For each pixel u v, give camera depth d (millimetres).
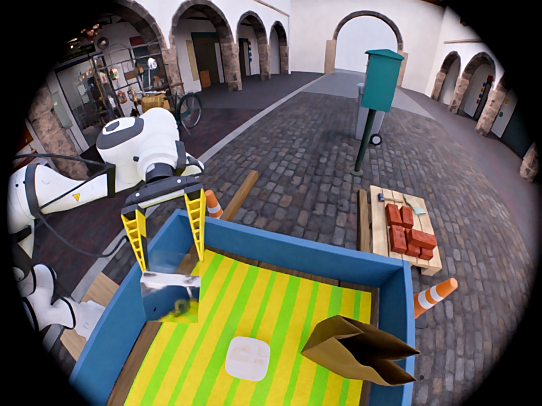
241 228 545
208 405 328
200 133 3074
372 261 458
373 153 2442
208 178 2063
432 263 1073
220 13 3559
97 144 250
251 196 1826
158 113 317
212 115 3827
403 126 3420
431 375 676
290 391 364
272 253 580
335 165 2196
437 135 3284
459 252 1257
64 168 1871
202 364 409
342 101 4619
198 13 4076
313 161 2252
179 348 434
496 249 1206
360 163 1947
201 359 419
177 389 349
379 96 1282
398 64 1030
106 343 323
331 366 354
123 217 238
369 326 242
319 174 2057
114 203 1831
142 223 254
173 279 188
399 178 2015
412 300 368
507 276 982
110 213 1712
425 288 1087
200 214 263
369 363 275
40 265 338
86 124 5636
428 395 595
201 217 262
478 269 1107
